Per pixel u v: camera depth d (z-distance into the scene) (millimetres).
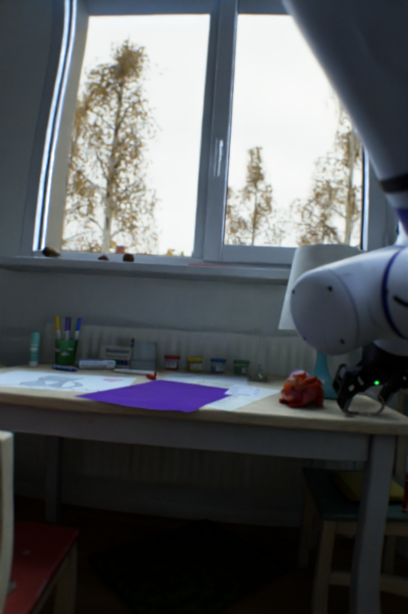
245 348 1204
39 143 1350
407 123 238
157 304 1289
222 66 1294
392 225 1247
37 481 1286
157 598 794
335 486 881
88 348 1240
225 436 657
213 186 1274
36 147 1350
